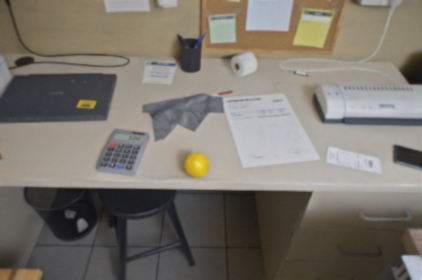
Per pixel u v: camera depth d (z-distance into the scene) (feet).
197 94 3.327
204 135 2.976
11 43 3.912
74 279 4.484
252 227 5.134
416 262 1.714
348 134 3.029
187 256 4.498
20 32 3.816
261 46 3.886
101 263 4.657
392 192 2.716
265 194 4.677
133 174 2.591
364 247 3.363
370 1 3.388
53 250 4.784
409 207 2.866
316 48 3.901
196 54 3.585
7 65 3.767
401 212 2.920
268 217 4.442
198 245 4.891
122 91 3.446
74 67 3.769
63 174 2.605
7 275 3.027
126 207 3.604
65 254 4.743
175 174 2.630
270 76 3.723
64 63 3.807
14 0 3.561
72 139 2.899
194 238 4.973
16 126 3.008
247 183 2.587
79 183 2.591
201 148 2.853
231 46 3.887
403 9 3.613
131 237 4.963
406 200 2.794
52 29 3.789
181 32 3.808
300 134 3.001
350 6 3.592
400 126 3.129
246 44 3.868
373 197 2.765
